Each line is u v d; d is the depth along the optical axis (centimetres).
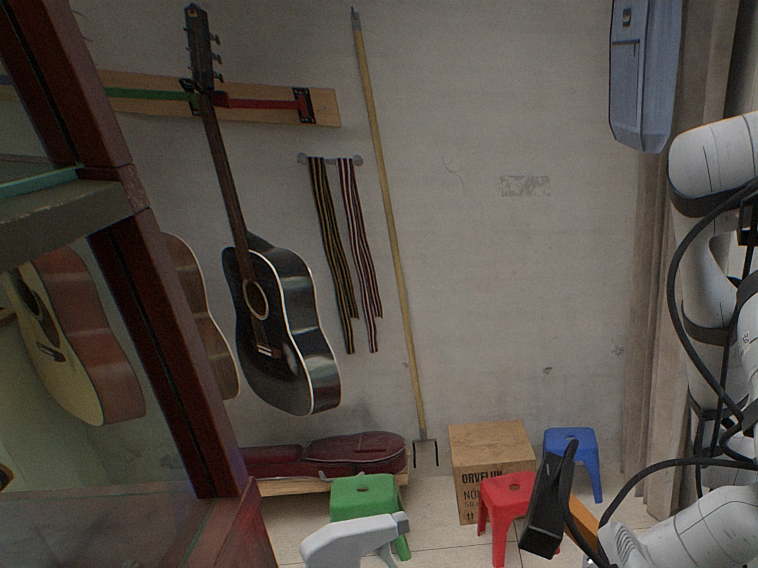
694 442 89.4
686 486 253.0
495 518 220.6
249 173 212.1
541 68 210.8
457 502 244.7
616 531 54.9
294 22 195.8
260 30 195.6
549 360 262.3
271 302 204.1
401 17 198.9
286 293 200.2
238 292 212.7
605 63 213.3
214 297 229.1
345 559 58.2
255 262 200.3
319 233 223.9
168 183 210.5
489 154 220.3
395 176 218.9
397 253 227.8
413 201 223.5
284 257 201.1
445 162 219.2
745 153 59.4
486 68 208.3
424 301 241.3
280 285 198.1
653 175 211.2
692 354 55.1
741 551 54.4
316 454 243.9
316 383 211.9
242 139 207.5
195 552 61.2
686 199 61.2
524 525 53.6
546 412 274.6
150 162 207.2
